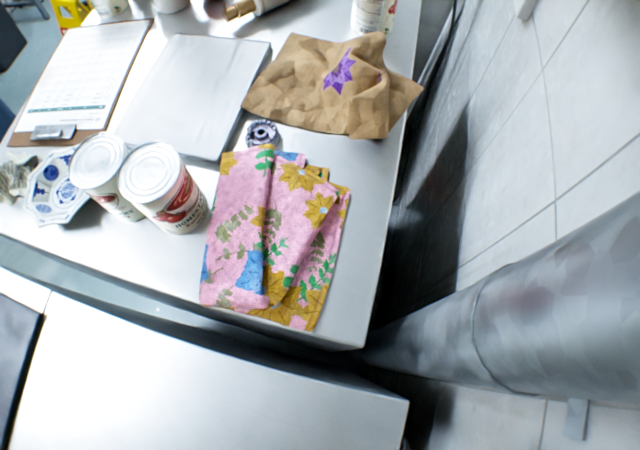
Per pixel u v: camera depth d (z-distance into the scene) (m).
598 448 0.186
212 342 0.612
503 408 0.335
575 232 0.155
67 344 0.416
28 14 2.332
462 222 0.653
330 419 0.390
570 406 0.227
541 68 0.414
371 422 0.388
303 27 0.625
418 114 1.613
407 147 1.762
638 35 0.221
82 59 0.607
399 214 1.566
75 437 0.371
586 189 0.284
